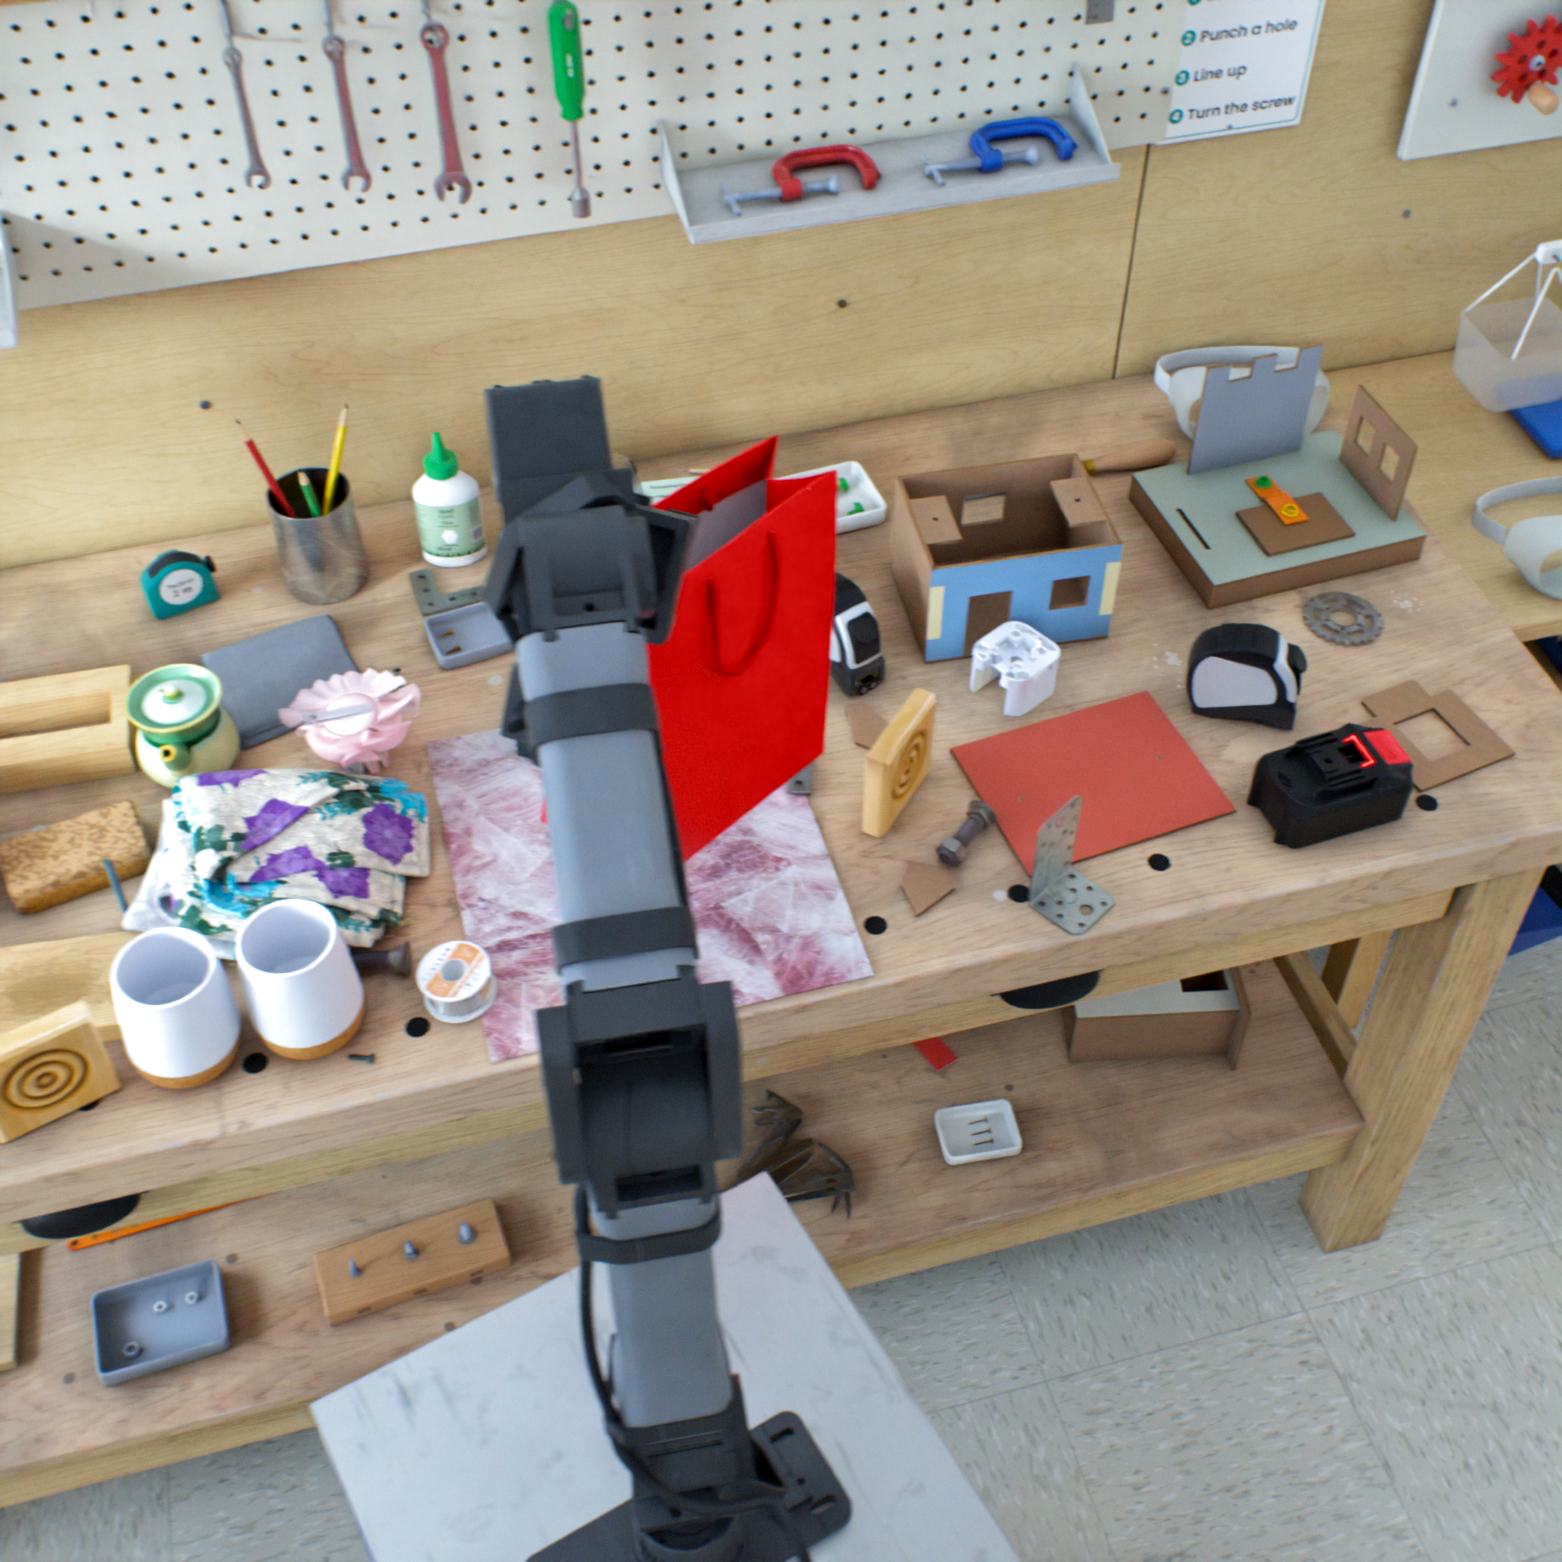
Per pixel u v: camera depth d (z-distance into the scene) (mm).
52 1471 1754
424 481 1715
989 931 1479
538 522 893
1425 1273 2114
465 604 1736
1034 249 1844
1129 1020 1963
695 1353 967
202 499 1787
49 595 1751
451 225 1625
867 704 1651
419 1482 1143
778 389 1879
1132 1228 2153
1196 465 1815
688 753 1273
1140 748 1609
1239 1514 1930
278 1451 1977
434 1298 1827
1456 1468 1962
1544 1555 1901
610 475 937
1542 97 1769
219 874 1452
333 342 1708
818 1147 1941
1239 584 1723
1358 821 1536
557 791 850
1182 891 1506
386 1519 1128
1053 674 1639
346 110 1481
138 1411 1750
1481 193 1945
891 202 1592
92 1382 1769
